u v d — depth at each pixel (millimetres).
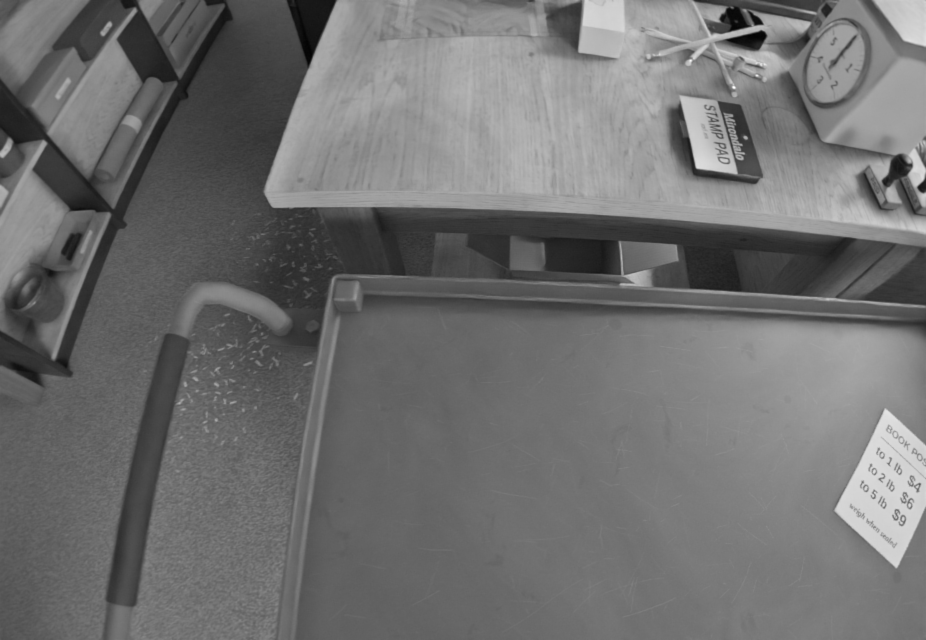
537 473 459
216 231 1634
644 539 425
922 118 462
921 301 831
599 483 451
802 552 403
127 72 1763
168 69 1814
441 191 528
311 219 1623
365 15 686
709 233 625
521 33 641
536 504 447
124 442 1334
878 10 440
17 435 1356
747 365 487
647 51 618
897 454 429
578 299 529
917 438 433
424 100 591
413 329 528
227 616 1124
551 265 1240
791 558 402
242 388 1388
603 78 595
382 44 648
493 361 508
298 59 2014
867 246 572
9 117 1144
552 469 459
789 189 509
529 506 446
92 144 1637
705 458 452
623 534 429
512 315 528
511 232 670
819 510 418
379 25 670
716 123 536
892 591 373
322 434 486
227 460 1301
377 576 427
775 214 497
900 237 492
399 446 478
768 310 511
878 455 431
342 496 460
